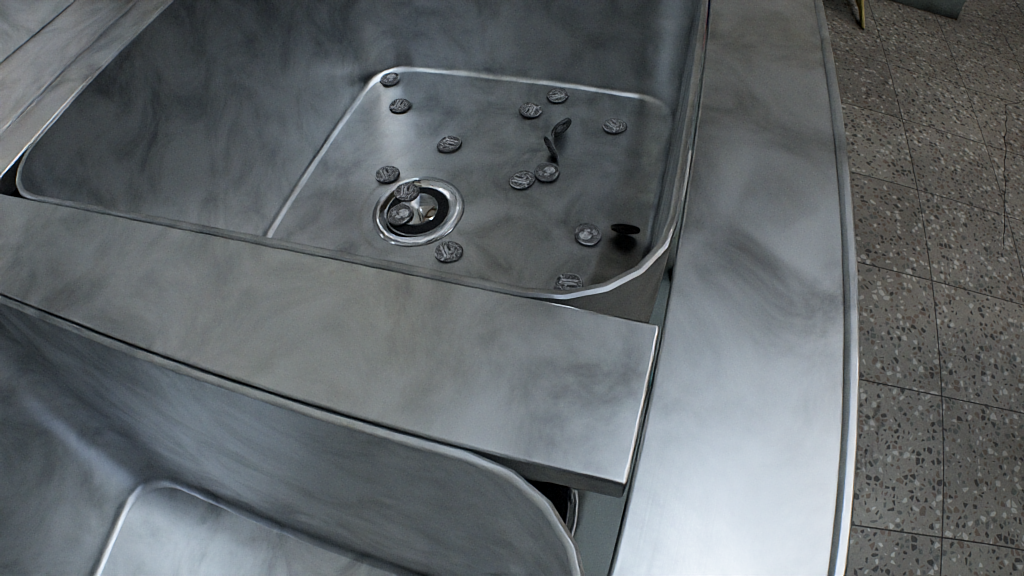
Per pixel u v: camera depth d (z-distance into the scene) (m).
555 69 0.694
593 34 0.642
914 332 1.181
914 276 1.260
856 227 1.346
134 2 0.415
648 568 0.173
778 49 0.310
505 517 0.229
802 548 0.171
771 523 0.177
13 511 0.342
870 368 1.146
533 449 0.197
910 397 1.101
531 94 0.699
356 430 0.205
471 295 0.231
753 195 0.250
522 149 0.647
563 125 0.641
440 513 0.260
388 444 0.206
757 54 0.307
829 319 0.215
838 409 0.195
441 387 0.211
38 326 0.255
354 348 0.222
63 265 0.258
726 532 0.177
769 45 0.312
